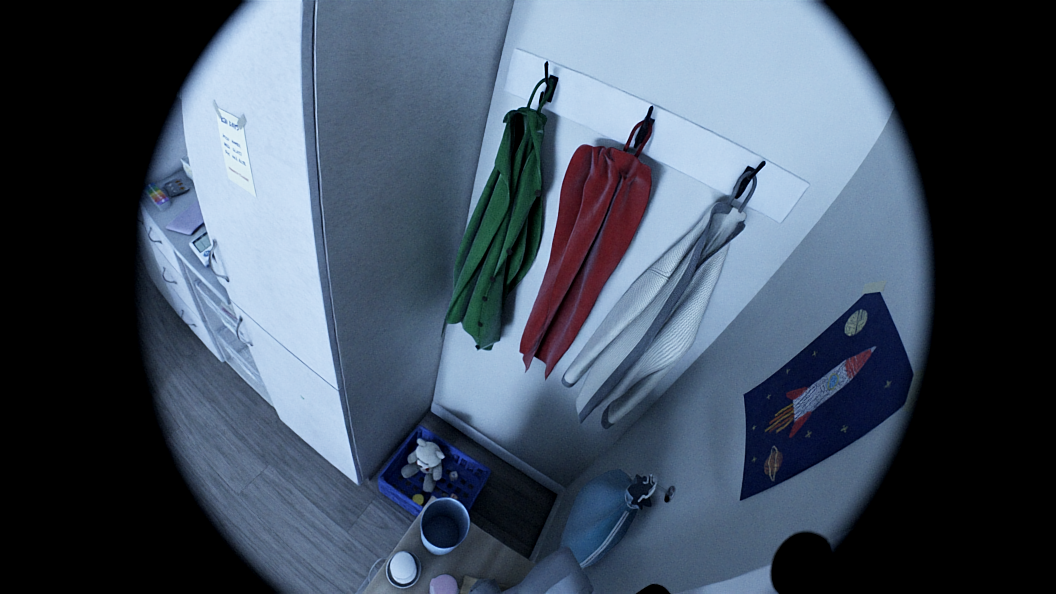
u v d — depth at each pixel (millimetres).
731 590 336
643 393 959
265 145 532
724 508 502
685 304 785
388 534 1387
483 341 1122
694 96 684
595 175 763
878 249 453
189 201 1239
